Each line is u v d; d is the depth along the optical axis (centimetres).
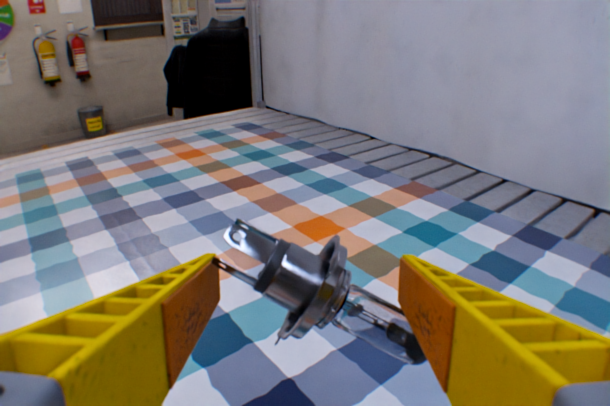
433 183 59.0
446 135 68.5
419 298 12.5
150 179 62.1
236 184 59.4
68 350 6.8
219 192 56.9
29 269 39.7
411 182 59.2
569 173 52.7
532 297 34.5
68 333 8.1
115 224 48.7
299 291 13.7
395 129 75.4
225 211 51.5
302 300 13.8
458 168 64.6
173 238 45.4
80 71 372.9
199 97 193.6
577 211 50.1
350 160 68.1
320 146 75.6
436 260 40.6
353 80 81.2
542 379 5.6
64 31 362.6
